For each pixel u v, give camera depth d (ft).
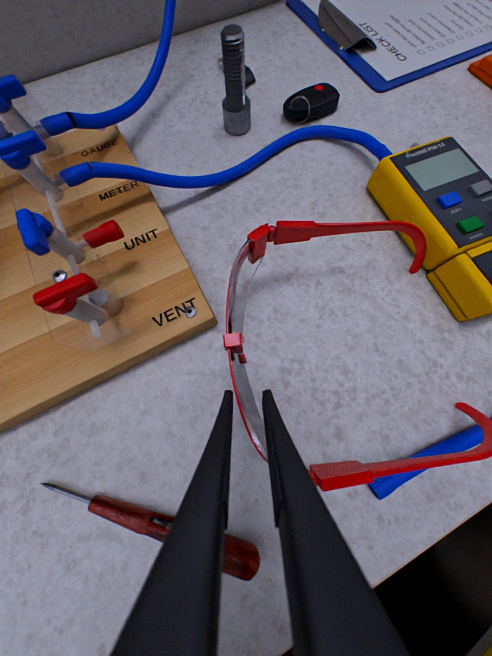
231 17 0.941
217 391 0.516
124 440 0.490
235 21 0.930
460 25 0.874
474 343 0.538
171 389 0.519
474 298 0.493
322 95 0.724
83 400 0.515
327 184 0.681
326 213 0.651
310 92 0.728
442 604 1.667
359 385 0.515
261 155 0.682
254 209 0.659
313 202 0.663
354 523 0.442
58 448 0.488
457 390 0.509
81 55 0.847
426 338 0.543
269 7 0.956
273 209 0.658
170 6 0.663
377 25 0.882
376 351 0.536
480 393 0.506
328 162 0.706
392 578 1.714
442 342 0.540
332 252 0.615
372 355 0.534
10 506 0.459
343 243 0.622
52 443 0.491
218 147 0.731
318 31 0.884
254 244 0.430
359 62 0.826
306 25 0.915
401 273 0.593
